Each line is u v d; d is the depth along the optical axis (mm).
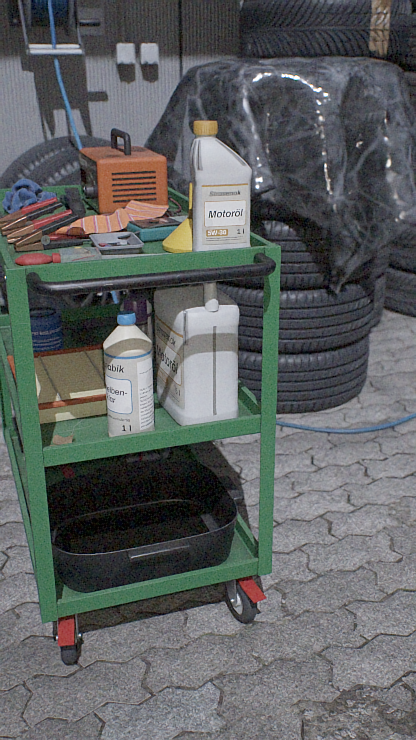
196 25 3323
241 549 1666
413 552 1881
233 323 1429
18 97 3200
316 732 1387
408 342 3229
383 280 3370
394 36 2904
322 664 1537
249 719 1412
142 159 1739
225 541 1592
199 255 1307
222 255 1320
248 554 1649
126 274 1278
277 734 1381
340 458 2312
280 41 2893
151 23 3262
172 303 1439
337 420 2550
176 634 1619
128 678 1506
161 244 1501
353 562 1842
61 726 1401
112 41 3240
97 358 1722
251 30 2976
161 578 1526
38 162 2994
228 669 1526
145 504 1826
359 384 2691
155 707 1439
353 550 1886
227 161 1283
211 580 1557
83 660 1551
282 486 2166
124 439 1383
